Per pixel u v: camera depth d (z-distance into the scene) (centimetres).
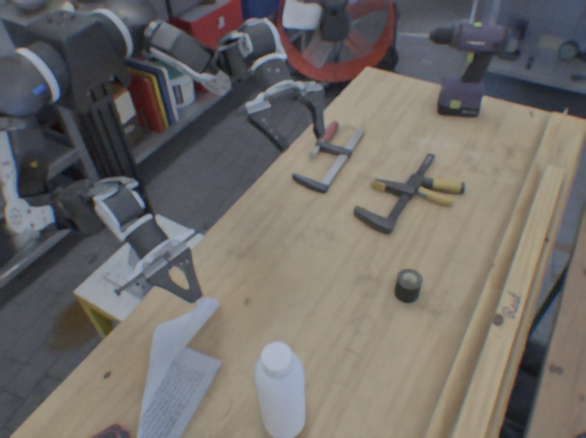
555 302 185.8
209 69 94.8
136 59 255.5
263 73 79.6
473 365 81.7
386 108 142.3
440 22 362.9
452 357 85.8
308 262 102.2
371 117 139.3
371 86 151.3
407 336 89.0
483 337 85.4
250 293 97.0
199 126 277.8
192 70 101.4
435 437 73.7
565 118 131.0
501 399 77.5
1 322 188.3
